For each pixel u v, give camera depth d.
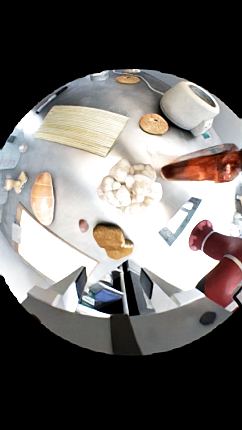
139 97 0.176
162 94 0.160
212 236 0.415
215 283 0.200
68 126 0.173
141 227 0.273
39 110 0.118
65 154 0.199
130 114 0.193
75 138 0.184
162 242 1.368
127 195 0.197
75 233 0.252
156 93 0.173
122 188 0.196
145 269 0.093
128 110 0.188
